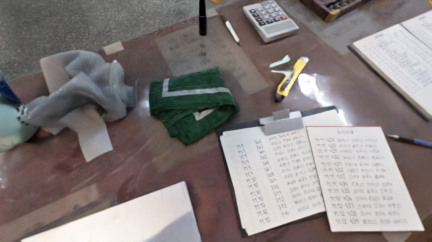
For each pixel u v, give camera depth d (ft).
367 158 1.250
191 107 1.305
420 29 1.814
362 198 1.140
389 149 1.281
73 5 6.649
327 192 1.150
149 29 6.219
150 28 6.241
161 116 1.312
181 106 1.306
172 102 1.316
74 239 1.006
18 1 6.668
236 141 1.288
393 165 1.234
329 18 1.833
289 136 1.316
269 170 1.210
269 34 1.686
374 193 1.155
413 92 1.480
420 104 1.431
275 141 1.298
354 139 1.306
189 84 1.387
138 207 1.081
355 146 1.284
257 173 1.200
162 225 1.045
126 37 6.033
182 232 1.033
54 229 1.024
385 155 1.262
